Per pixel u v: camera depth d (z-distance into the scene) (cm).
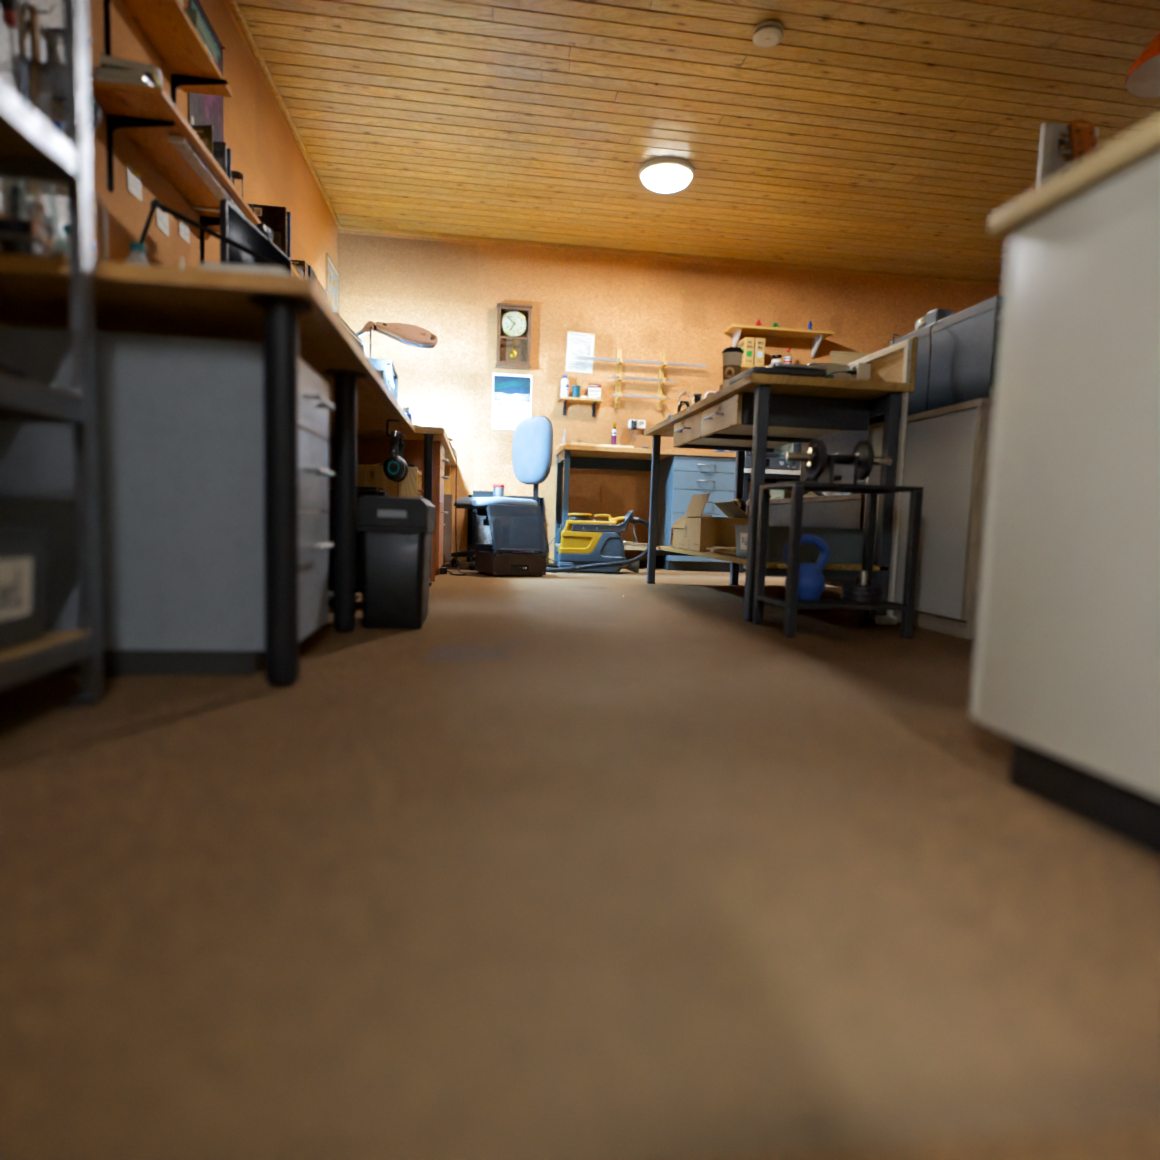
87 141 117.2
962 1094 43.7
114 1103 40.9
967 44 313.3
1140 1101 43.6
